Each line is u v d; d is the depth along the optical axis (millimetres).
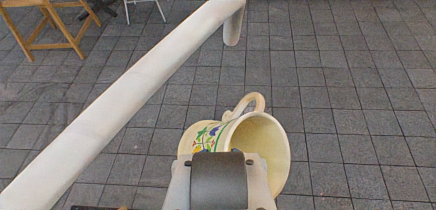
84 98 1957
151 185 1494
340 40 2182
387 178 1430
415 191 1377
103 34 2458
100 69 2150
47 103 1950
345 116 1702
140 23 2534
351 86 1858
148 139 1691
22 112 1910
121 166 1582
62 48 2364
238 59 2115
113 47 2323
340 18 2369
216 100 1862
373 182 1421
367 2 2501
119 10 2708
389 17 2331
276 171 276
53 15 1945
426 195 1361
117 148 1664
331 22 2341
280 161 277
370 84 1858
